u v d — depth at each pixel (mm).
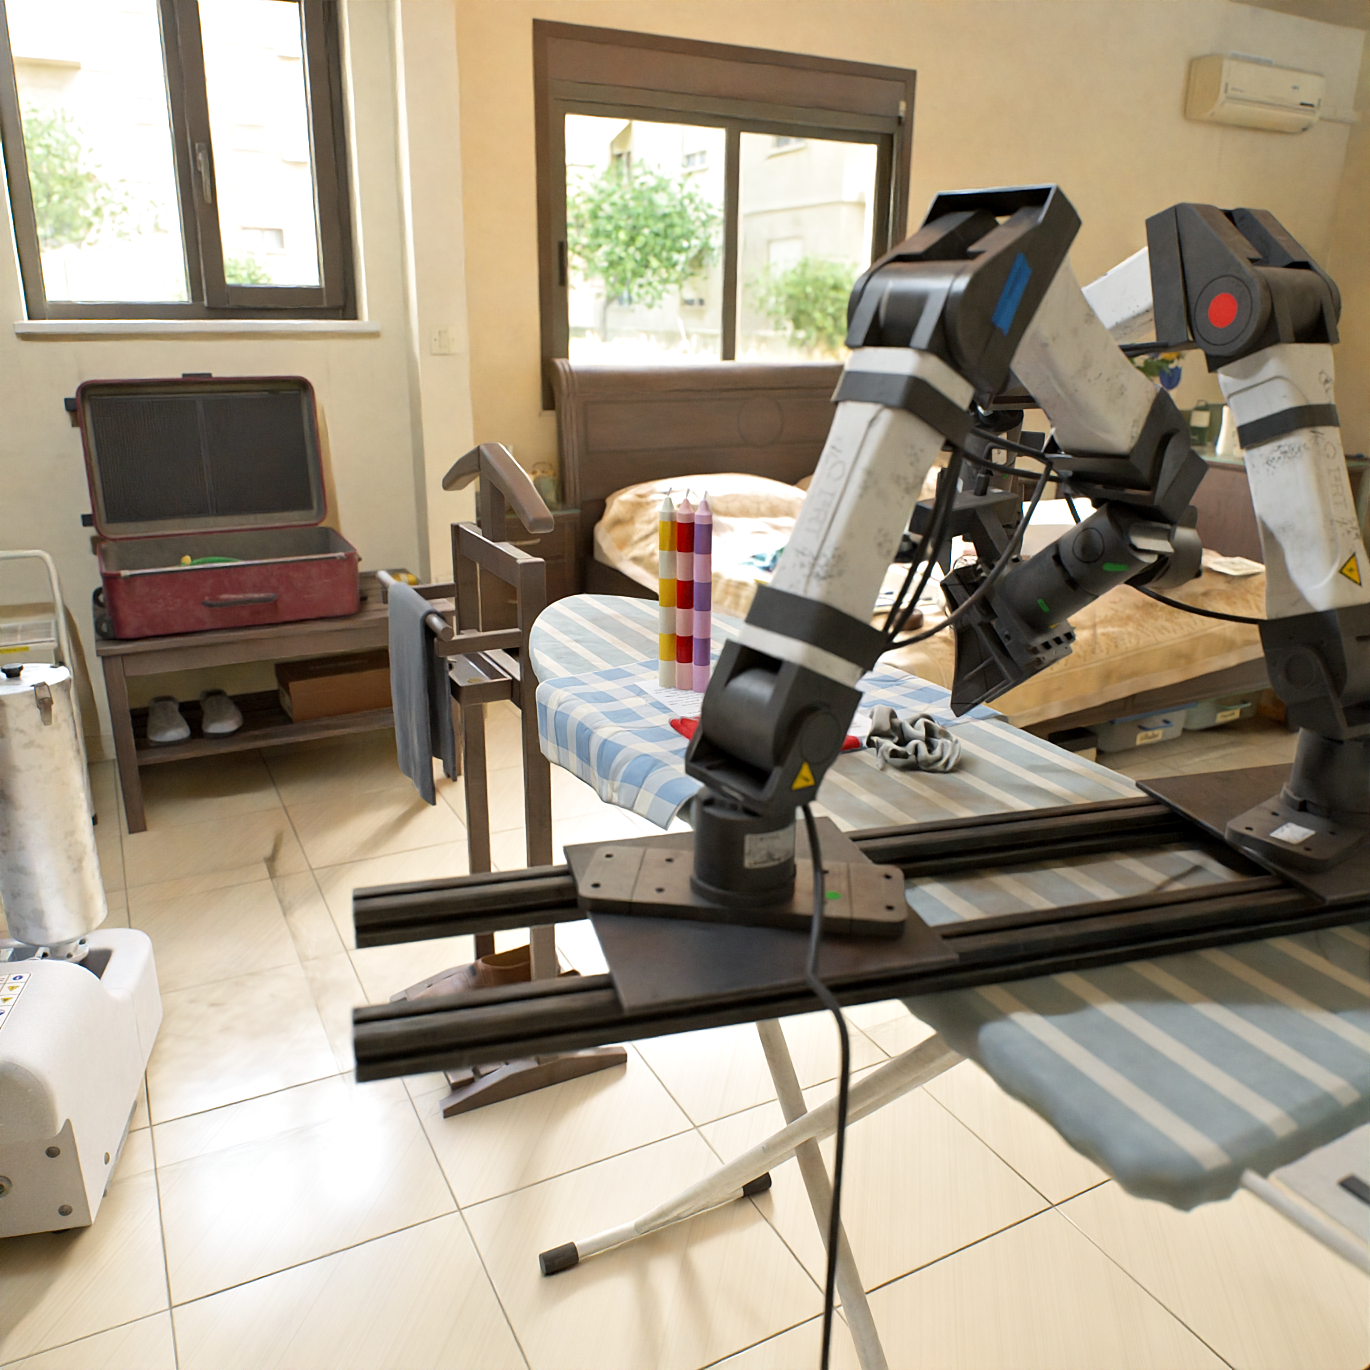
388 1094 1929
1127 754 3472
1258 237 839
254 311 3303
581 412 4399
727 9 4386
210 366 3177
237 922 2462
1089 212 5502
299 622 2942
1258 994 673
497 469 1702
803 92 4627
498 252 4242
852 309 693
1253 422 814
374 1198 1700
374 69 3158
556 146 4248
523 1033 607
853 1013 2170
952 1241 1633
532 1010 600
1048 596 876
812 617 647
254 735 3055
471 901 719
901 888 699
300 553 3292
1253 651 3325
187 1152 1786
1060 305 713
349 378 3362
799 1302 1530
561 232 4348
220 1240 1616
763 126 4648
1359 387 6351
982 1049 639
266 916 2489
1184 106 5596
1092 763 1022
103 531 3092
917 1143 1829
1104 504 849
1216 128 5735
